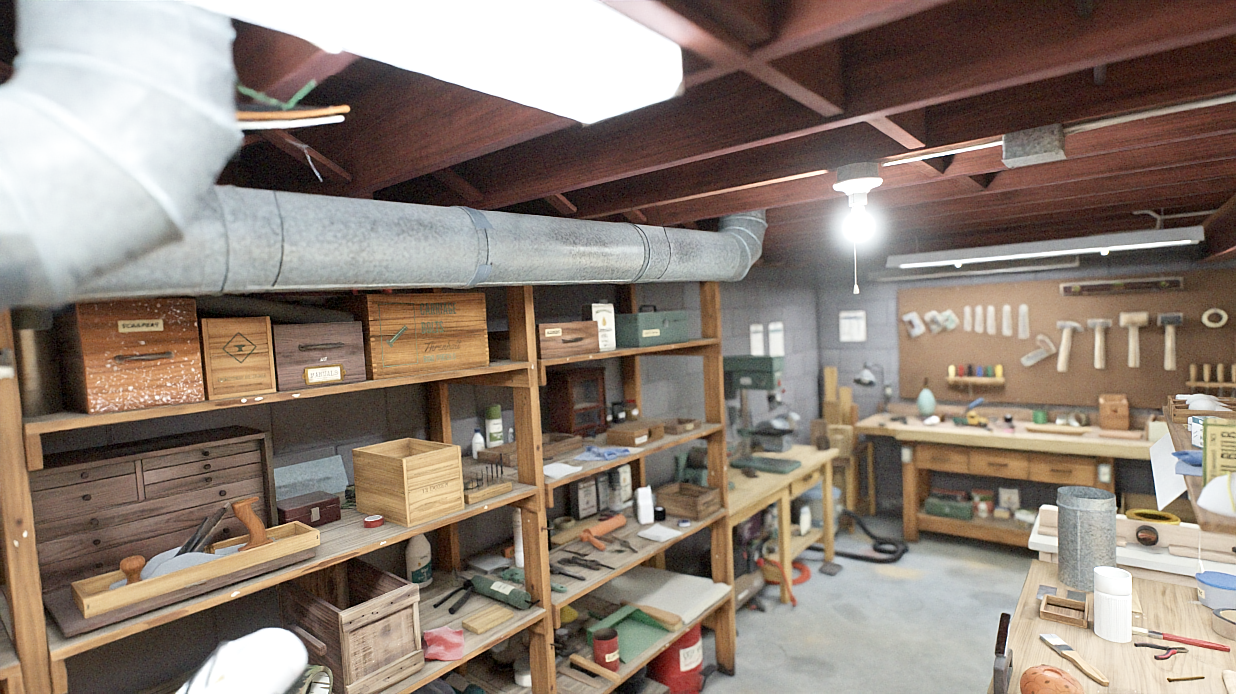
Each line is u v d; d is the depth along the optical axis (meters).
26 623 1.086
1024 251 2.920
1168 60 1.153
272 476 1.633
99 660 1.637
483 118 1.192
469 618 1.971
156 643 1.733
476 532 2.590
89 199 0.564
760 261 4.707
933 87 1.050
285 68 0.831
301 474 2.024
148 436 1.721
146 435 1.717
